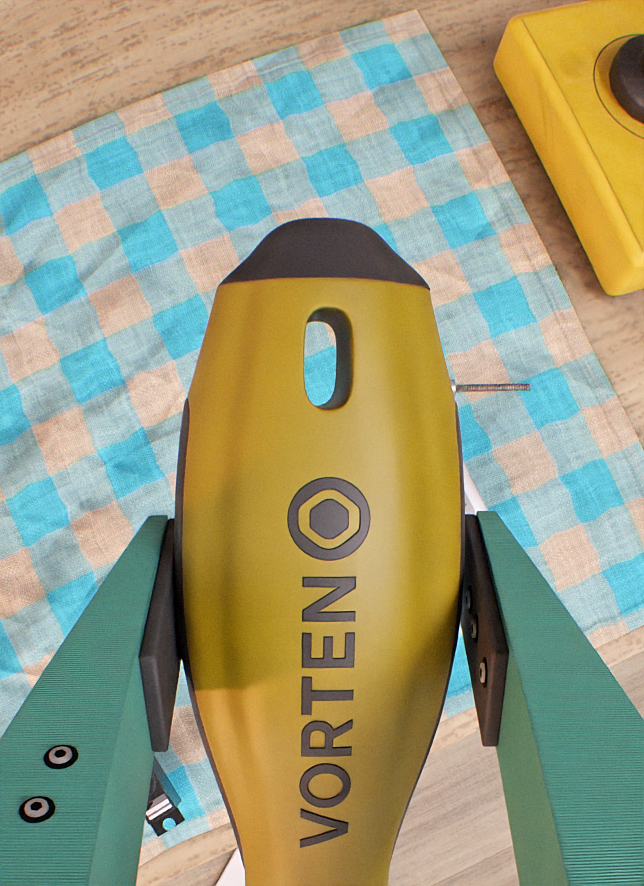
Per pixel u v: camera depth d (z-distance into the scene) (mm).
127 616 128
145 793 128
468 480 404
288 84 399
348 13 400
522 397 415
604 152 364
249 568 127
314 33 399
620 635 424
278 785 139
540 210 412
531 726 113
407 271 127
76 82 393
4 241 394
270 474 124
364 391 123
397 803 147
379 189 405
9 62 389
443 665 140
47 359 399
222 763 143
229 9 395
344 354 133
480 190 408
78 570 406
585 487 419
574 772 107
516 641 125
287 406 122
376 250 126
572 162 375
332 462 123
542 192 411
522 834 119
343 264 121
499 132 408
